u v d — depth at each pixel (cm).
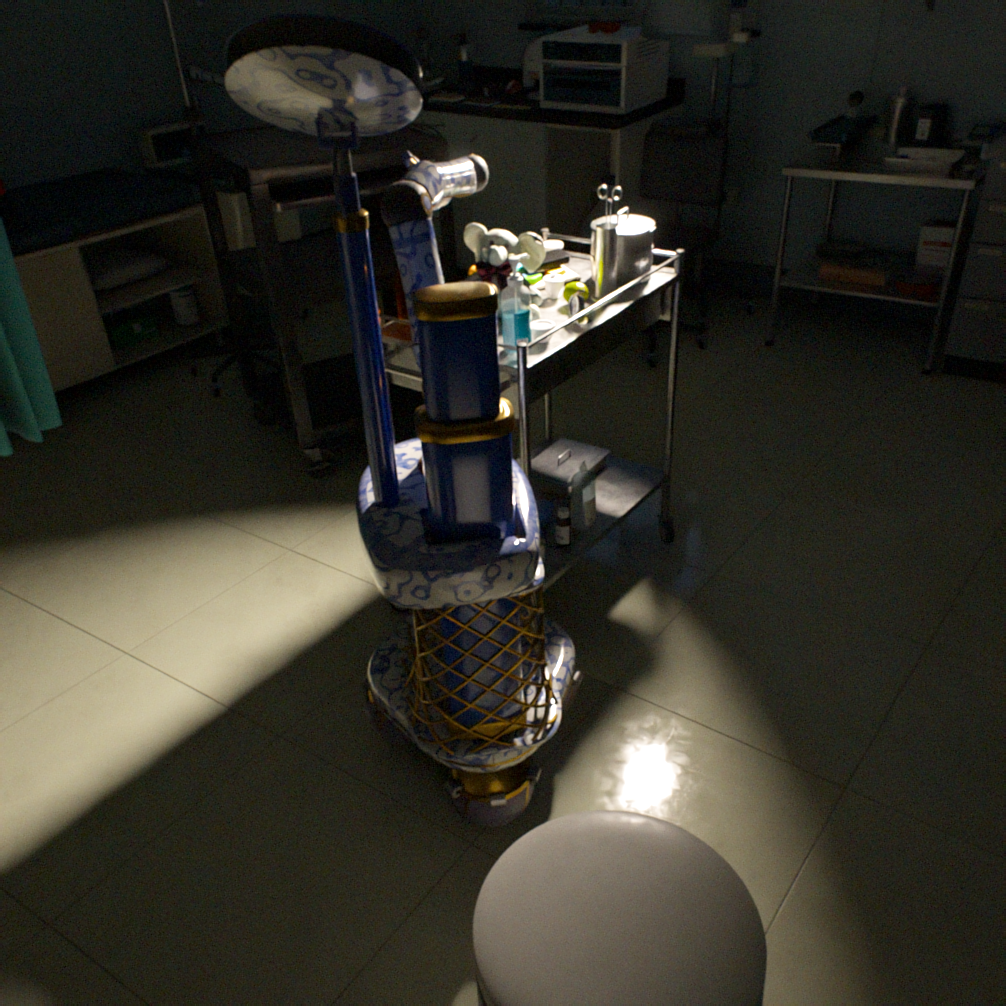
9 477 367.7
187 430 395.6
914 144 414.3
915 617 279.0
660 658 267.6
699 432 377.5
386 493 189.8
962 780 230.0
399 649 232.5
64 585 308.7
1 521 342.0
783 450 362.7
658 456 363.0
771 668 262.9
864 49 425.3
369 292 169.7
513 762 209.6
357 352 175.0
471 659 197.4
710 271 506.1
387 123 158.0
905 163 383.7
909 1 409.6
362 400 180.3
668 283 265.9
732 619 280.7
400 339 238.7
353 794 231.9
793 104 449.8
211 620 290.3
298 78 143.3
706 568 302.1
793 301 487.7
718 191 423.7
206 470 367.2
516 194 481.8
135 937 204.6
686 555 308.3
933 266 420.2
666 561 306.1
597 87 441.3
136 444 386.7
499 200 489.2
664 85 461.1
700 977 114.8
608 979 114.7
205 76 457.4
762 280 492.5
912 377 408.9
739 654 268.0
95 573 313.4
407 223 185.7
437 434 169.8
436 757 204.4
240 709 257.9
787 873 210.0
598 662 267.1
